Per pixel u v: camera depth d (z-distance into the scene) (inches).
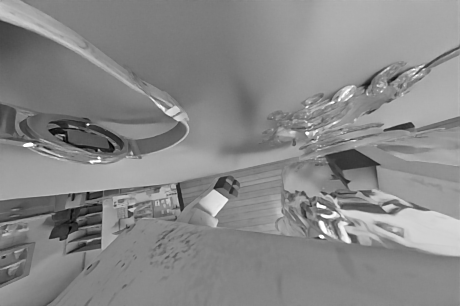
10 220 64.51
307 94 3.49
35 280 75.34
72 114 2.47
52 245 86.01
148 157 6.18
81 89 2.00
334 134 4.44
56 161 4.46
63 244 90.64
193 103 2.88
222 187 2.83
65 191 10.82
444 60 3.12
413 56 2.84
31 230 80.68
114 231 95.14
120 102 2.42
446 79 4.36
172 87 2.32
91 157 2.12
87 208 109.62
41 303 74.29
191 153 7.06
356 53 2.42
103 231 88.85
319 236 3.43
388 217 2.35
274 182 25.93
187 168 12.05
